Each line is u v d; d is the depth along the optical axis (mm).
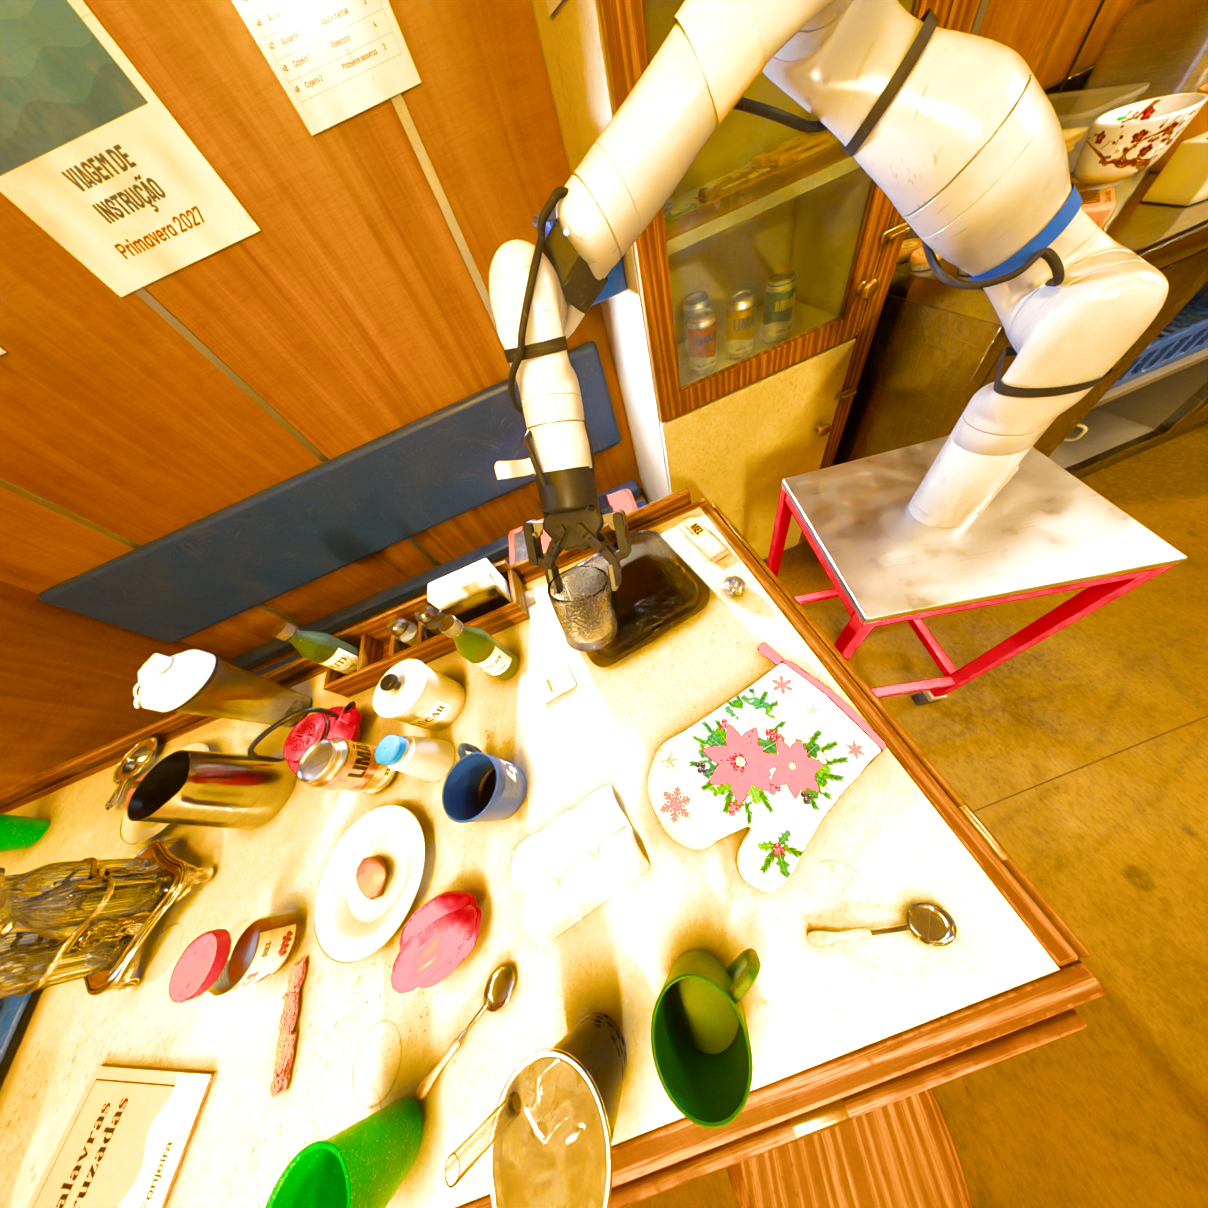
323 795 576
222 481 908
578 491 399
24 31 458
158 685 504
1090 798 859
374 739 610
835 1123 291
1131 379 891
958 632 1136
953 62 273
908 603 530
